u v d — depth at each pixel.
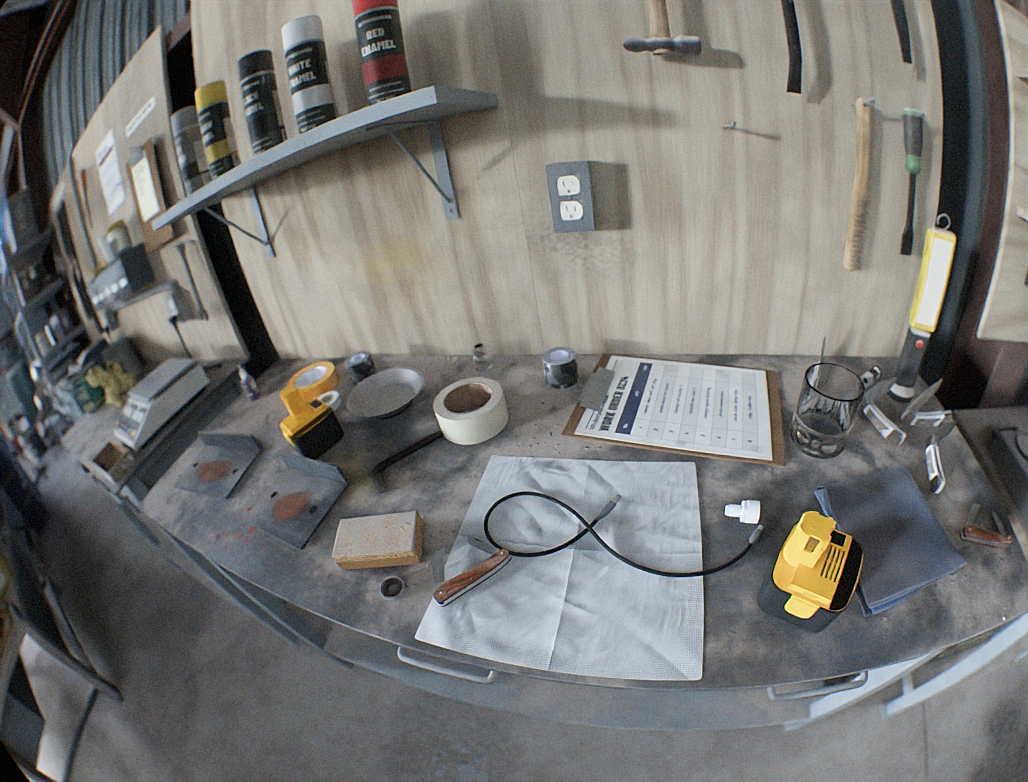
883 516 0.364
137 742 0.474
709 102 0.481
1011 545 0.249
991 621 0.195
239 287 1.147
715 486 0.471
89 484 1.845
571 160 0.578
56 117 0.704
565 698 0.793
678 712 0.715
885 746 0.517
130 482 0.611
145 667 0.811
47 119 0.693
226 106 0.469
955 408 0.801
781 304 0.636
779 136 0.482
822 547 0.276
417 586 0.404
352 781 0.677
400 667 0.881
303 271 0.791
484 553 0.434
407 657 0.421
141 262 0.845
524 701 0.794
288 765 0.674
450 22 0.466
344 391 0.774
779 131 0.477
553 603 0.374
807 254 0.575
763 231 0.574
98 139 0.615
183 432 0.832
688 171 0.551
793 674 0.260
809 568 0.291
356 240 0.726
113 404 0.945
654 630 0.334
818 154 0.479
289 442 0.611
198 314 0.954
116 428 0.720
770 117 0.469
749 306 0.653
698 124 0.505
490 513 0.480
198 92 0.414
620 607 0.360
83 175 0.671
